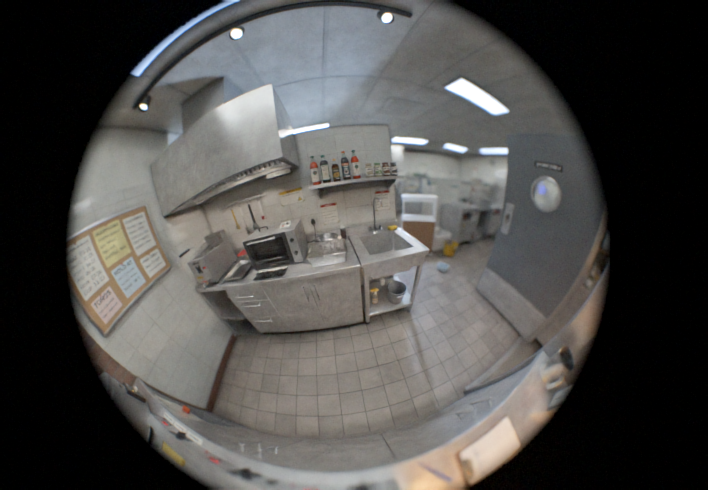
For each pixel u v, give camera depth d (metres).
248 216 1.378
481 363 0.621
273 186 1.276
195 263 0.892
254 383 0.862
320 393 0.822
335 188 1.364
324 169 1.096
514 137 0.395
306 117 1.577
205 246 1.246
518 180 0.558
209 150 0.548
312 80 0.756
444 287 1.635
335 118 1.780
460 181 2.324
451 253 2.151
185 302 0.811
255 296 1.090
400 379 0.827
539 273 0.453
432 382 0.703
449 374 0.698
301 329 1.366
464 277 1.665
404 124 2.061
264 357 1.154
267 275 1.057
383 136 1.136
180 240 0.876
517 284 0.724
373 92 1.043
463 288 1.499
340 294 1.157
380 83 0.848
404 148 4.437
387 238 1.522
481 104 0.623
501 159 2.505
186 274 0.905
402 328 1.299
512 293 0.781
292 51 0.343
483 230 2.317
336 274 1.053
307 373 1.007
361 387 0.839
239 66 0.312
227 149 0.580
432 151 4.552
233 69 0.312
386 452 0.157
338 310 1.256
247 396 0.718
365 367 1.008
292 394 0.807
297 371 1.026
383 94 1.073
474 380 0.529
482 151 2.707
